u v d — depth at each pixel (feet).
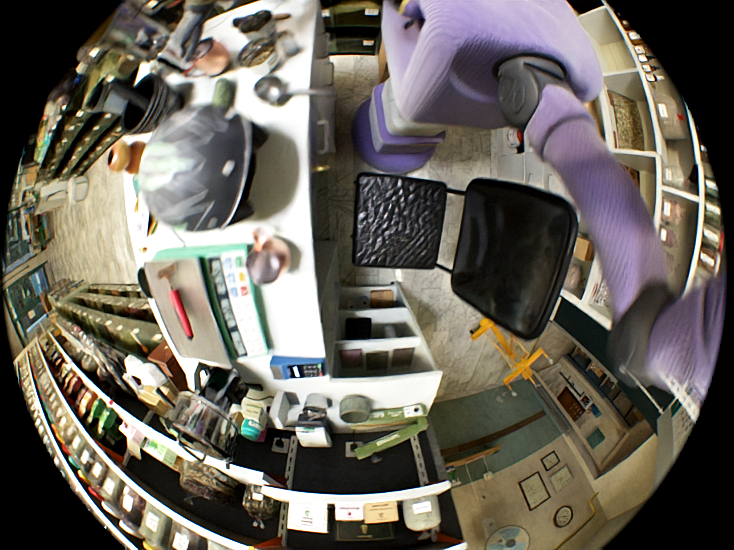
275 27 0.761
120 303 3.251
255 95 1.004
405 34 0.759
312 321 1.863
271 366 1.846
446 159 4.144
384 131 2.631
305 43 0.924
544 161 0.592
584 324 4.409
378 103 2.445
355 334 4.092
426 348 2.846
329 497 1.216
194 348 1.497
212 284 1.376
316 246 4.131
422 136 2.674
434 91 0.855
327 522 0.998
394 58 1.000
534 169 2.881
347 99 3.517
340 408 2.168
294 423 2.603
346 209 4.494
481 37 0.337
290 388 2.236
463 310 5.746
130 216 1.268
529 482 2.855
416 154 3.567
